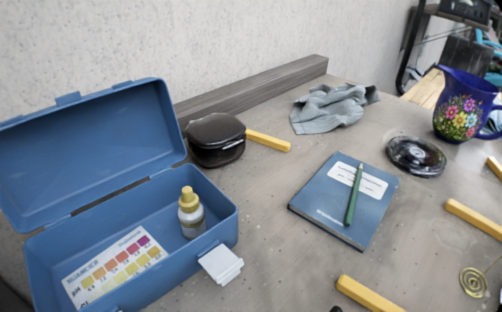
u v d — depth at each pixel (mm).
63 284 247
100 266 266
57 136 256
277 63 641
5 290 351
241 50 537
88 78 355
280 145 433
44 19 281
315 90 563
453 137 440
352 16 794
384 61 1205
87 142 277
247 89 531
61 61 319
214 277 221
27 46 281
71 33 312
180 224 285
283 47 628
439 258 275
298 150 439
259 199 351
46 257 251
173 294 250
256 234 307
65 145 264
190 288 256
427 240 295
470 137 428
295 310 238
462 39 892
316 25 681
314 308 239
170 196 330
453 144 457
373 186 354
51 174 262
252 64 580
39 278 217
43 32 287
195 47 457
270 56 610
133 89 294
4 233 355
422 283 253
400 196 354
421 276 259
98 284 250
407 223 317
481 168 401
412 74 1462
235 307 241
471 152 437
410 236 301
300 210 322
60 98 224
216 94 511
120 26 352
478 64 886
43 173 256
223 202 287
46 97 325
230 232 270
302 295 250
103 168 296
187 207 264
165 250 285
